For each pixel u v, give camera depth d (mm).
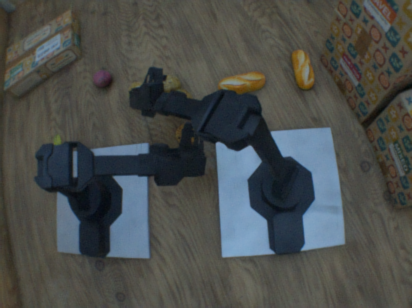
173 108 573
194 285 805
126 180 906
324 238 779
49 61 1020
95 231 816
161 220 872
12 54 1072
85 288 836
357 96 812
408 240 742
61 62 1067
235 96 488
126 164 564
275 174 612
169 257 837
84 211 809
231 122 468
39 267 875
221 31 1042
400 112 611
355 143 858
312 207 809
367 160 837
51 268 869
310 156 851
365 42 625
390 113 664
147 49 1063
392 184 763
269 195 755
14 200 967
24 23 1302
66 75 1097
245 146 494
